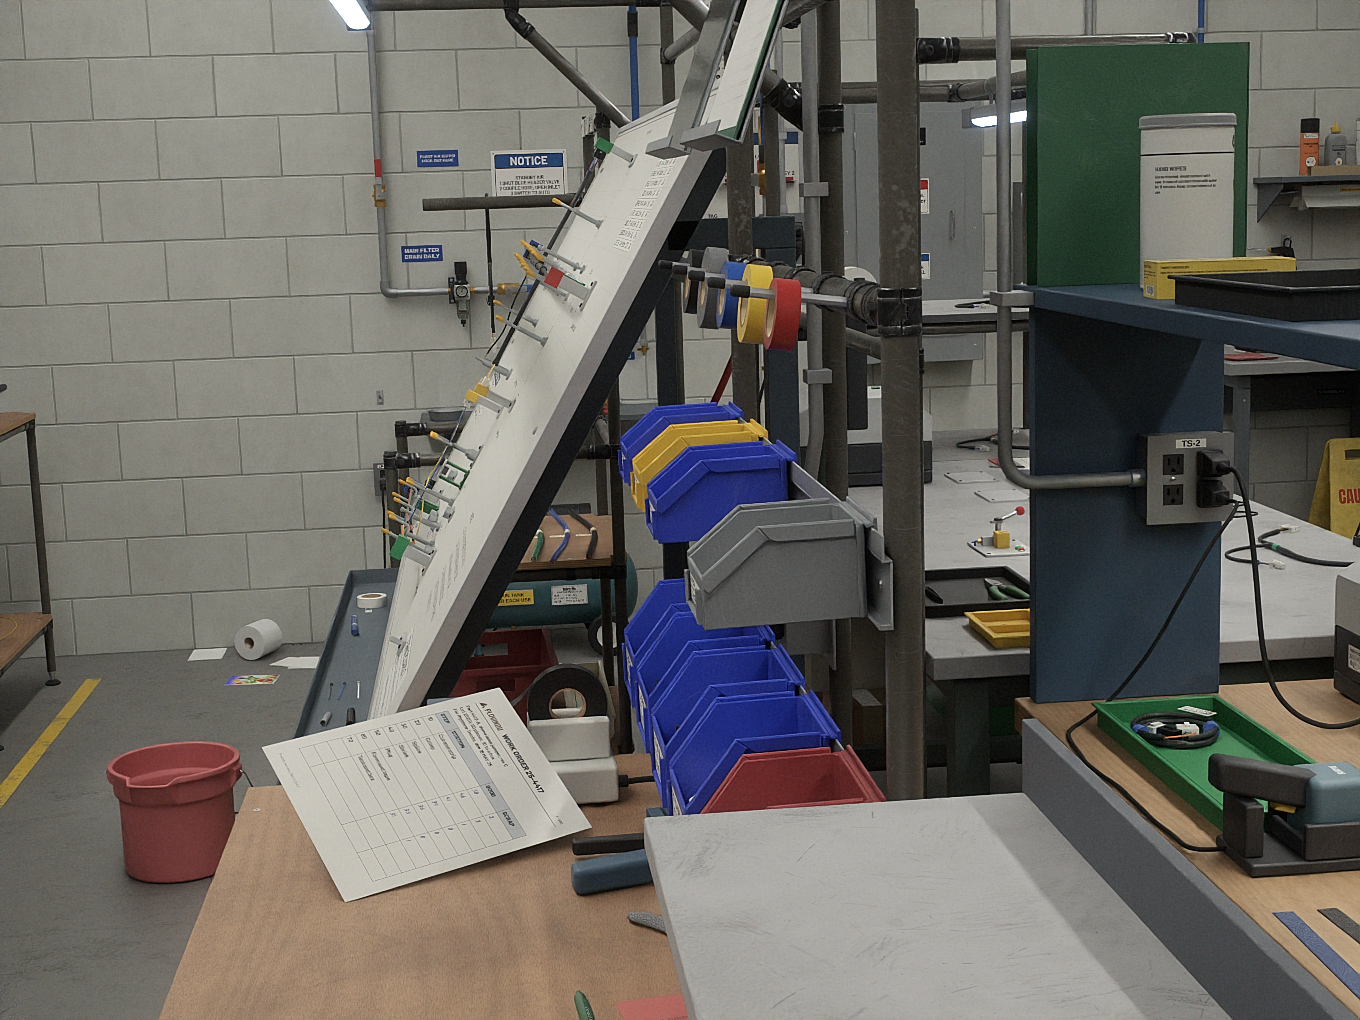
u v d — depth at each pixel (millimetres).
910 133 1340
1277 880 1843
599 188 3716
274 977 1661
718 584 1397
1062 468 2443
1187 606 2493
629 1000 1591
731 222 2177
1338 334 1529
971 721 2596
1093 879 875
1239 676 2634
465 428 4077
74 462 6485
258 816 2101
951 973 775
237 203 6408
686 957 800
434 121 6438
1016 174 6689
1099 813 874
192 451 6524
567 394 2303
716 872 899
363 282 6497
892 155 1341
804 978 775
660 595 2249
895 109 1335
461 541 2696
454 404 6598
